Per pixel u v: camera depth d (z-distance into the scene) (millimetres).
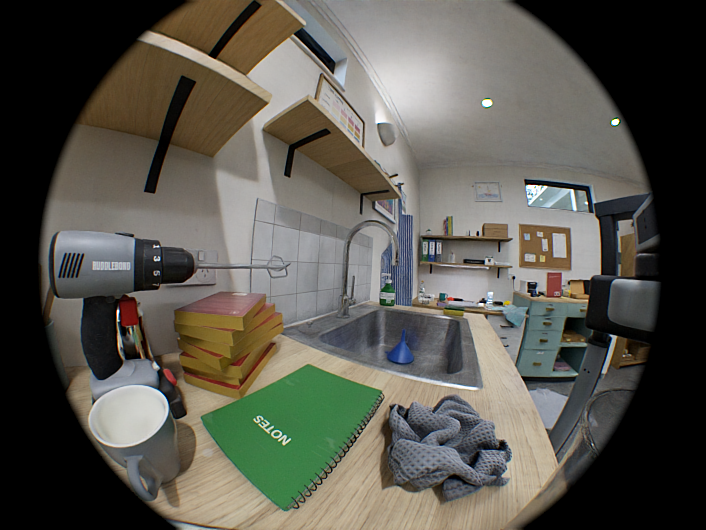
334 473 111
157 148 193
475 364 309
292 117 365
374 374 309
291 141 471
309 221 597
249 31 166
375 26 530
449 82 887
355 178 733
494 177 1816
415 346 751
